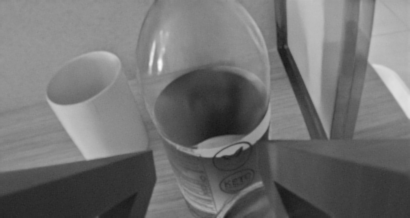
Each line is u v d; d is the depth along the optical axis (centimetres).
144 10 37.2
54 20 36.1
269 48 43.1
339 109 23.0
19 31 36.0
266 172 9.3
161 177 31.6
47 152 36.4
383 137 30.2
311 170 5.7
